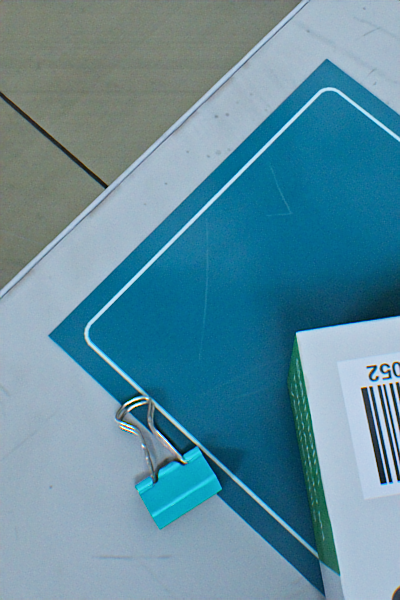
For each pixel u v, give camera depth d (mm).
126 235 371
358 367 307
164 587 327
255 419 346
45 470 340
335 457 297
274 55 399
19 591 326
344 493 293
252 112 390
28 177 1410
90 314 359
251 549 332
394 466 296
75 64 1475
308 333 310
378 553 287
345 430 300
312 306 361
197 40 1491
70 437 344
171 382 351
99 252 368
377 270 366
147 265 366
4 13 1505
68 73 1469
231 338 357
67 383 351
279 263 367
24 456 342
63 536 333
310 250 369
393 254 369
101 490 338
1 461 341
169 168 381
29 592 326
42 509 336
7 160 1419
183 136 386
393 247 370
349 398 303
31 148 1426
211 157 383
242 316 360
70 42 1488
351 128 387
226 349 355
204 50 1485
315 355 308
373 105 391
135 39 1491
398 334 310
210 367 353
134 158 1421
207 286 364
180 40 1491
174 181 379
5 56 1478
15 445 343
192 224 372
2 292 363
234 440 344
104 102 1453
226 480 339
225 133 386
